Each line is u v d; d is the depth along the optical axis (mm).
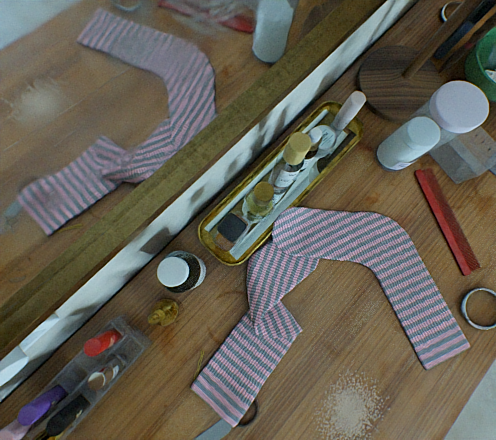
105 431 376
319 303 426
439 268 447
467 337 428
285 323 401
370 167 477
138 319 407
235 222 339
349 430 393
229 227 337
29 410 298
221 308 416
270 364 400
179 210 360
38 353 350
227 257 428
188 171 213
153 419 382
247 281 412
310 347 412
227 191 454
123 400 385
